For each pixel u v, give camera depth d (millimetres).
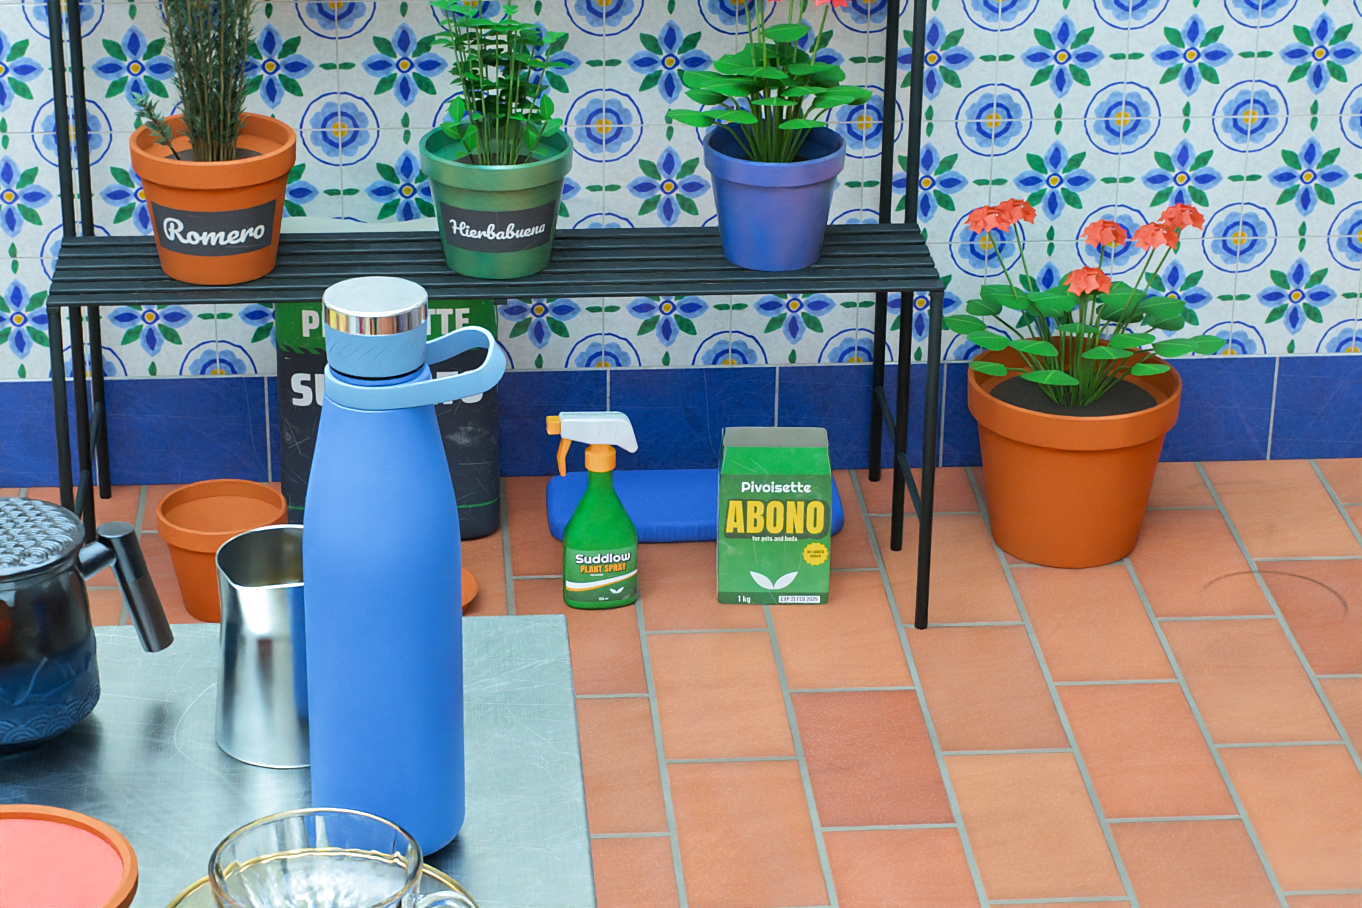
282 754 1572
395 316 1396
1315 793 3272
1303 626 3600
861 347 3895
